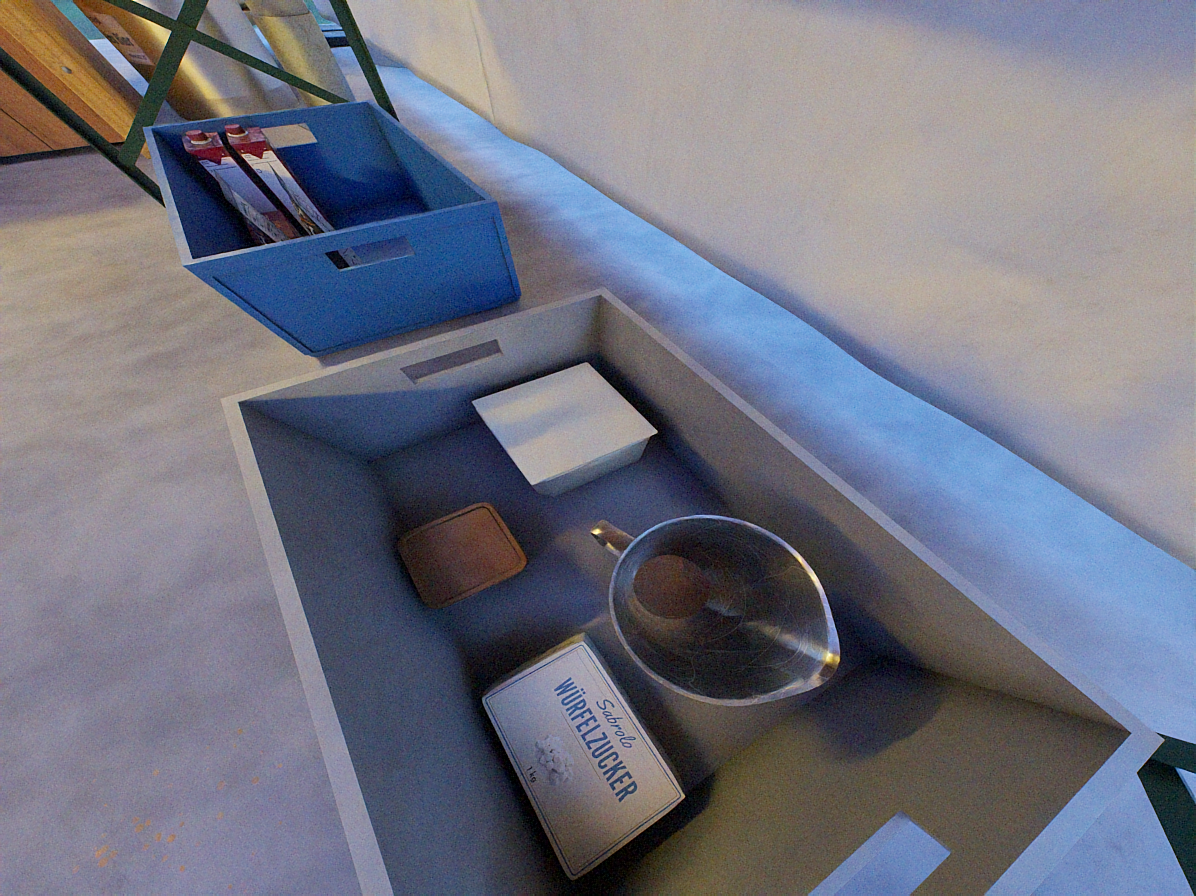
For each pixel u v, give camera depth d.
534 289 0.738
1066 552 0.468
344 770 0.190
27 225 0.826
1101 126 0.260
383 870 0.171
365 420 0.418
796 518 0.356
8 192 0.904
